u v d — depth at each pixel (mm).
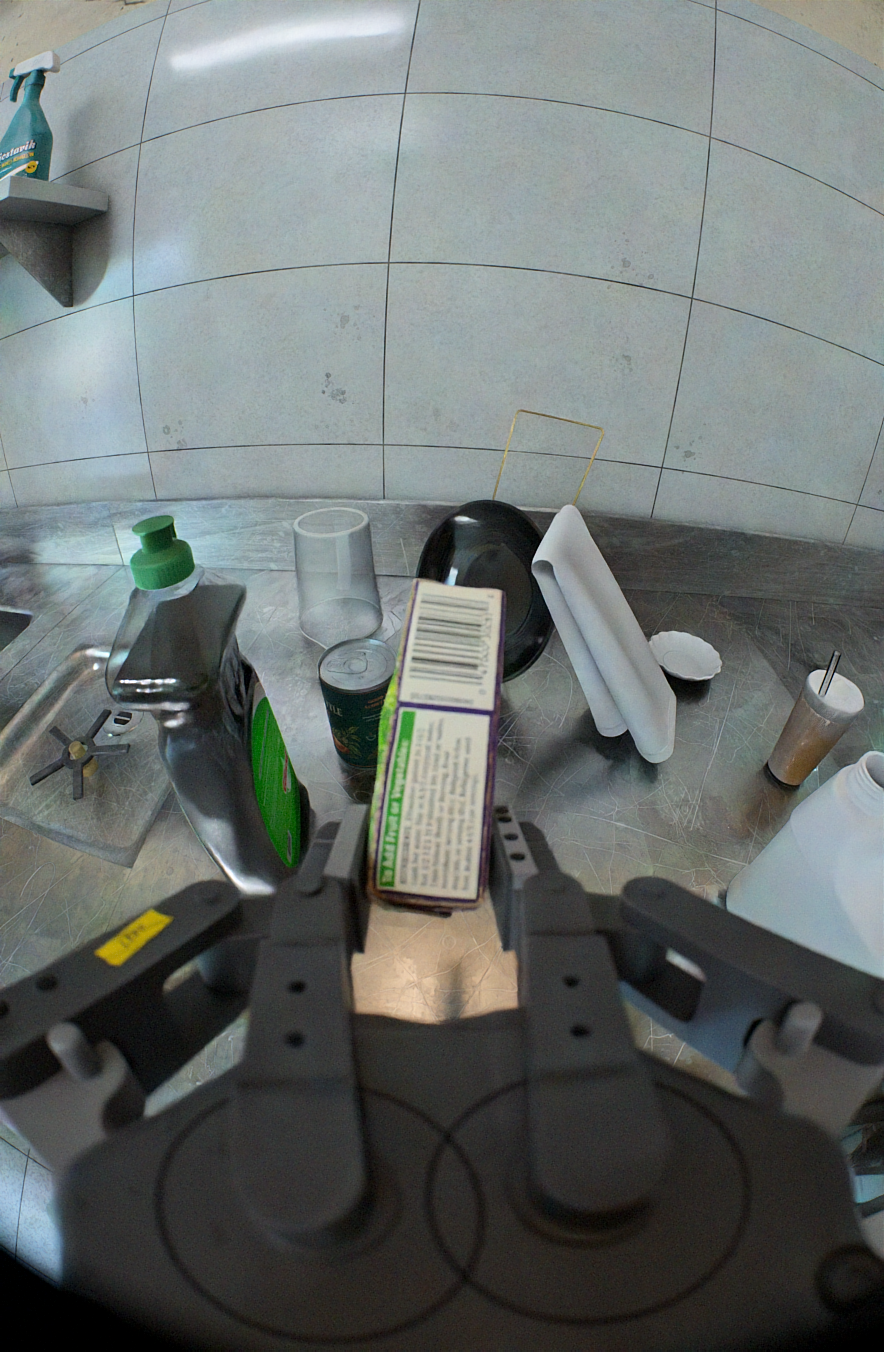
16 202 213
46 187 237
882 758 219
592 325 531
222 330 497
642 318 525
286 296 485
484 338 537
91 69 197
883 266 448
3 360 437
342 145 379
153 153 328
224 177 377
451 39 298
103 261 402
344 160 391
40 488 576
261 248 444
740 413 593
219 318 487
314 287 483
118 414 536
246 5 211
